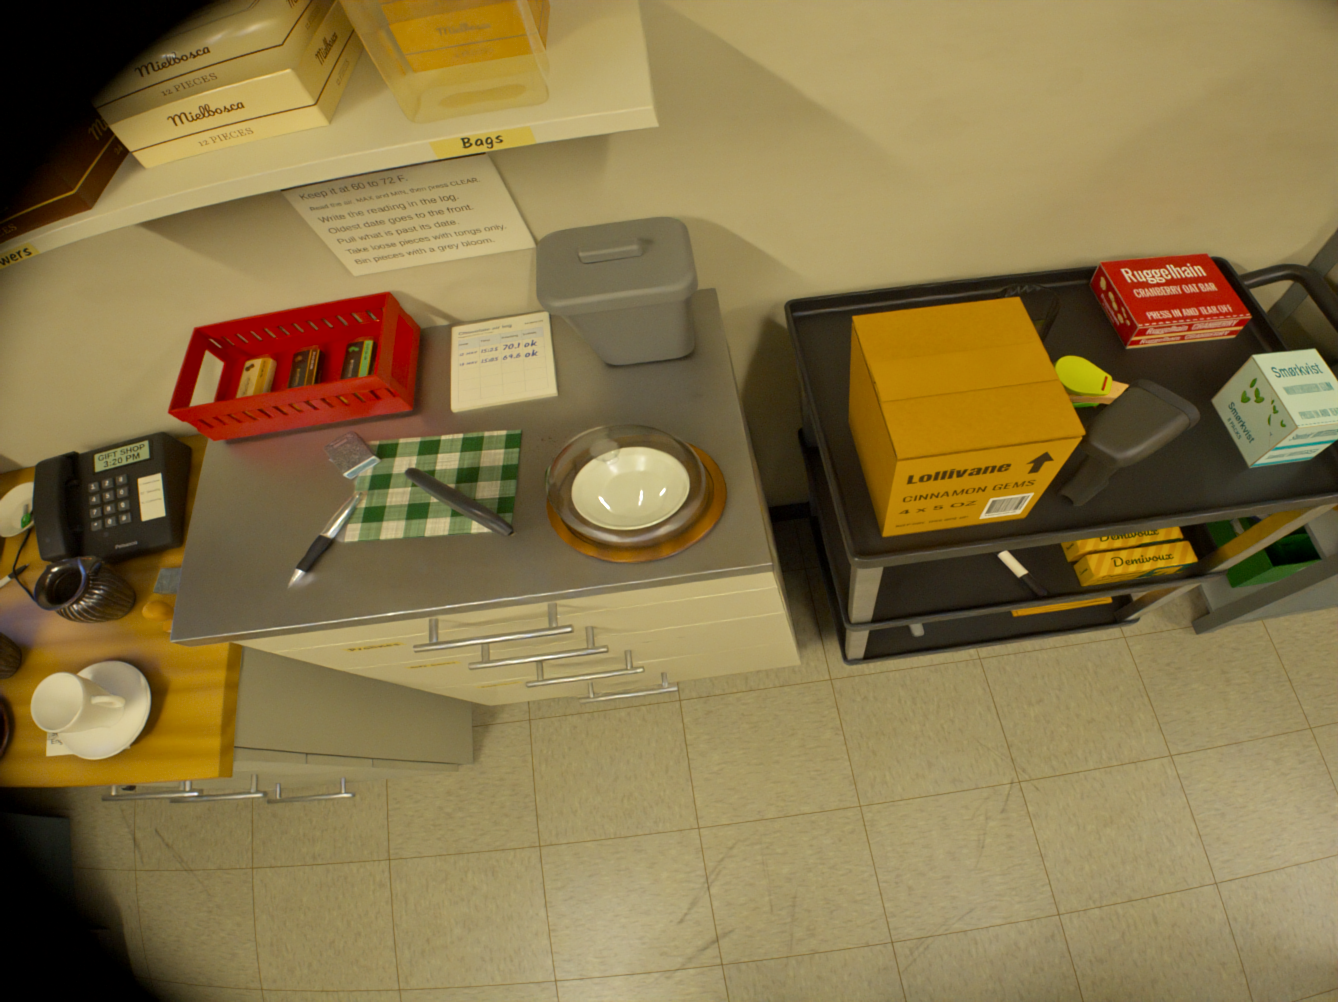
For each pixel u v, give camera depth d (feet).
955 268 3.040
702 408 2.651
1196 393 2.733
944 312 2.094
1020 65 2.097
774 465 4.669
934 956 4.213
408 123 1.431
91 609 2.678
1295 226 3.000
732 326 3.218
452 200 2.289
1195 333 2.791
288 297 2.597
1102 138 2.424
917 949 4.236
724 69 1.997
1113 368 2.798
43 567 3.007
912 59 2.040
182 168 1.422
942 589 3.580
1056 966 4.152
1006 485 2.176
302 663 3.357
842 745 4.843
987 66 2.090
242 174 1.386
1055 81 2.168
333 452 2.563
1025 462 2.023
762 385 3.725
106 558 2.936
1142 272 2.834
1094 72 2.144
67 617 2.663
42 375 2.691
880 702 4.969
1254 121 2.393
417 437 2.626
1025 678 5.013
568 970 4.221
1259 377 2.402
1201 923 4.222
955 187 2.587
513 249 2.554
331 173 1.425
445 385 2.744
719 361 2.750
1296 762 4.661
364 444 2.568
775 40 1.925
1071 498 2.490
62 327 2.463
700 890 4.441
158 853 4.548
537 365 2.747
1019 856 4.475
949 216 2.732
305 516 2.494
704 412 2.642
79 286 2.292
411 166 2.127
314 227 2.283
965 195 2.633
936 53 2.027
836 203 2.593
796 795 4.702
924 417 1.924
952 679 5.027
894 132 2.309
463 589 2.345
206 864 4.522
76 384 2.803
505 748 4.894
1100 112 2.309
